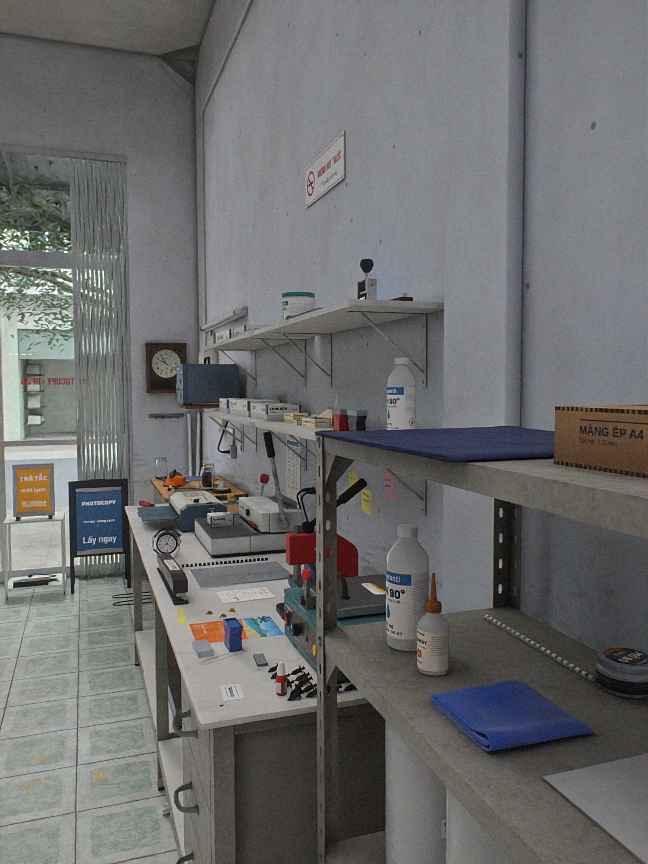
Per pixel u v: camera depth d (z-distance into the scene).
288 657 1.546
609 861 0.632
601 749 0.826
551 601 1.323
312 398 2.675
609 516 0.541
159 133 5.069
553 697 0.964
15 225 6.552
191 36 4.757
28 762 2.605
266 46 3.192
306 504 2.781
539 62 1.318
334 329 2.266
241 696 1.351
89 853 2.095
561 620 1.297
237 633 1.576
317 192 2.544
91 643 3.809
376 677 1.032
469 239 1.495
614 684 0.967
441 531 1.727
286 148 2.926
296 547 1.812
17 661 3.564
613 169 1.143
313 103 2.579
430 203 1.740
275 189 3.105
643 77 1.078
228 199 4.084
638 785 0.746
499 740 0.813
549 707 0.915
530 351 1.366
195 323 5.231
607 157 1.155
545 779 0.759
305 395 2.759
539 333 1.338
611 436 0.649
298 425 2.311
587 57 1.194
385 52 1.971
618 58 1.126
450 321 1.580
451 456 0.740
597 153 1.177
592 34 1.181
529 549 1.385
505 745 0.814
